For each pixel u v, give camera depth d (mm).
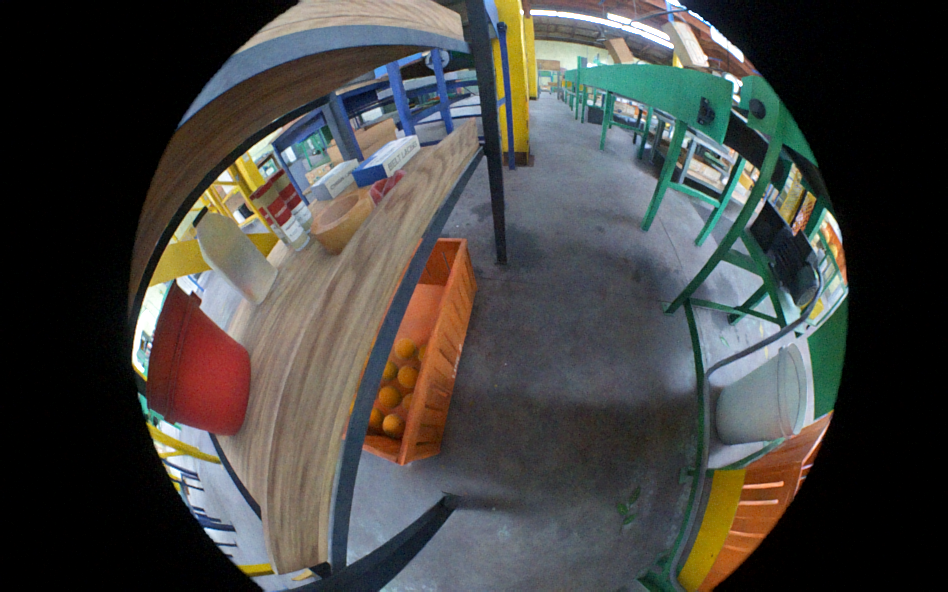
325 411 148
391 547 184
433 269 774
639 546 281
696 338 515
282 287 267
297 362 123
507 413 602
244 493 94
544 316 753
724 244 357
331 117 388
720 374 525
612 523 366
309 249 307
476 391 645
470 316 781
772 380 217
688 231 937
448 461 539
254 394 172
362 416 193
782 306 213
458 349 679
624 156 1512
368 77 651
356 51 111
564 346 690
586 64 1466
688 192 647
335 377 164
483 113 405
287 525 61
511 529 410
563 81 3024
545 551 352
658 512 339
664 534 275
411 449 384
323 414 145
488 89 344
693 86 217
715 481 221
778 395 171
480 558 355
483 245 959
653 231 941
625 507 384
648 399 556
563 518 410
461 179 393
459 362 698
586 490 448
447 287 541
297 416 116
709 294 711
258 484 104
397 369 660
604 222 988
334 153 941
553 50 3773
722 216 1031
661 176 665
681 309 697
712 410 468
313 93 213
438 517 376
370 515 431
